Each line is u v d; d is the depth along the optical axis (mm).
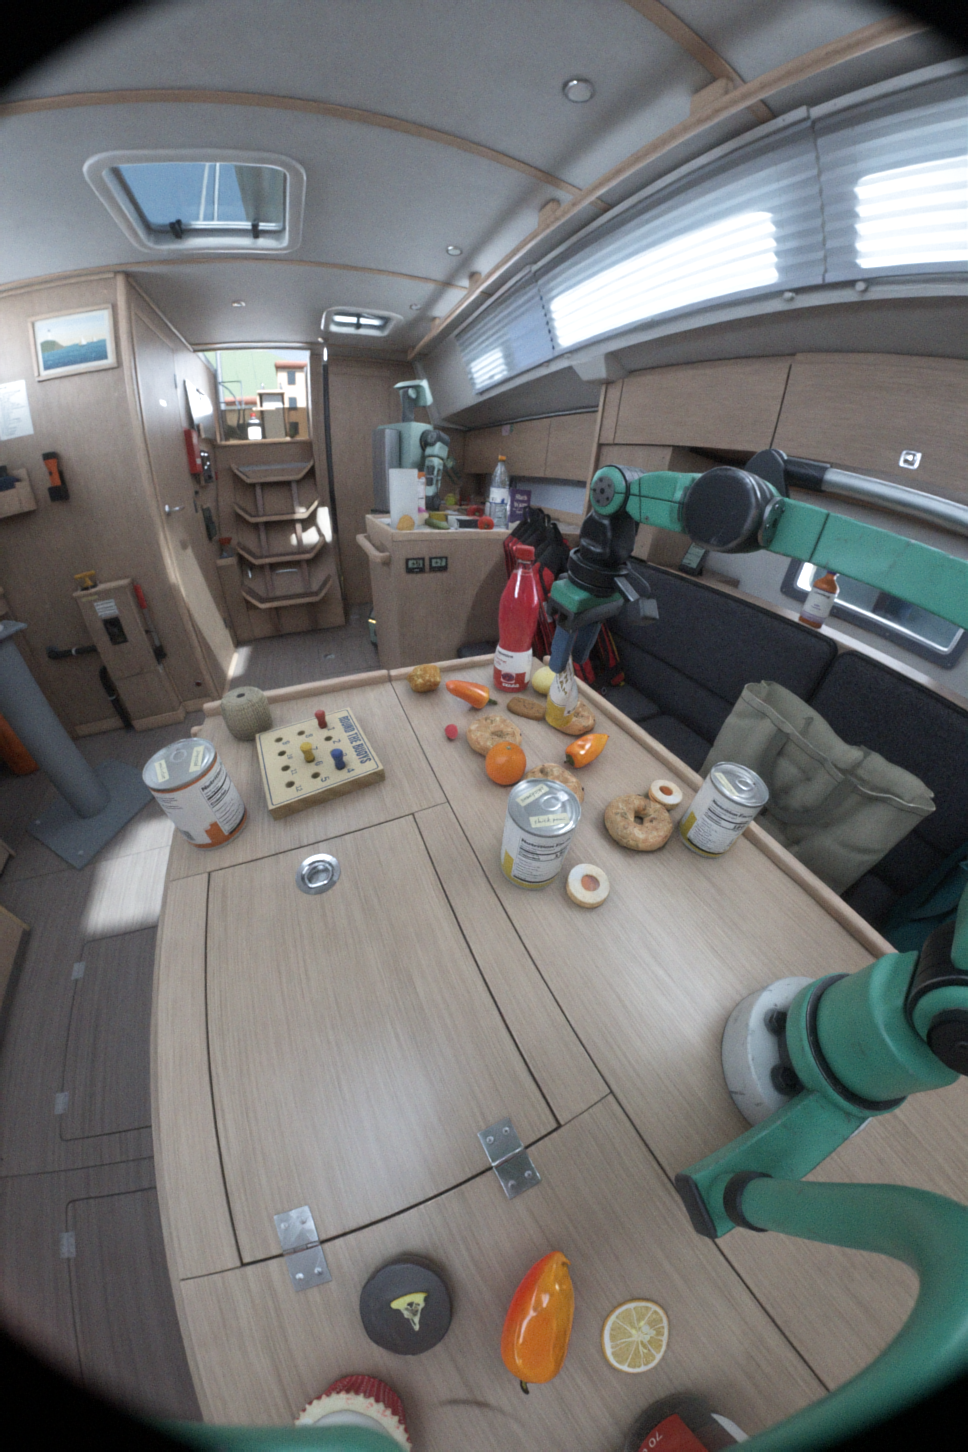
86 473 935
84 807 1012
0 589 895
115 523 1091
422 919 348
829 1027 176
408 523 1267
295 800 428
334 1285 102
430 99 298
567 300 961
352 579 2975
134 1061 530
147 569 1251
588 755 539
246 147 333
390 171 498
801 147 248
